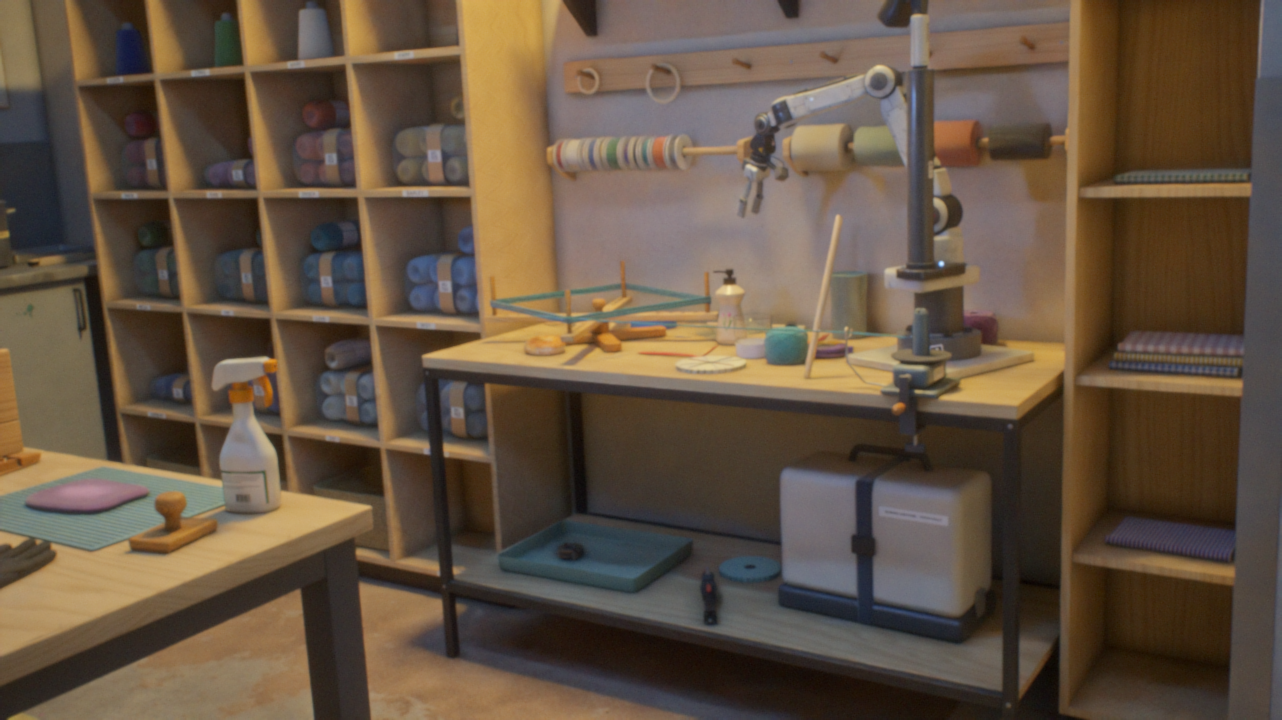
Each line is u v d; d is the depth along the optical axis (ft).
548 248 11.129
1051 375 7.937
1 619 4.777
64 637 4.655
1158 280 8.532
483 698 9.366
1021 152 8.548
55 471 6.892
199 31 12.446
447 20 11.379
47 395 13.092
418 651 10.260
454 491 12.214
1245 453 5.604
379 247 11.143
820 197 9.772
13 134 14.553
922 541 8.386
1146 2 8.257
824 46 9.458
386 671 9.913
